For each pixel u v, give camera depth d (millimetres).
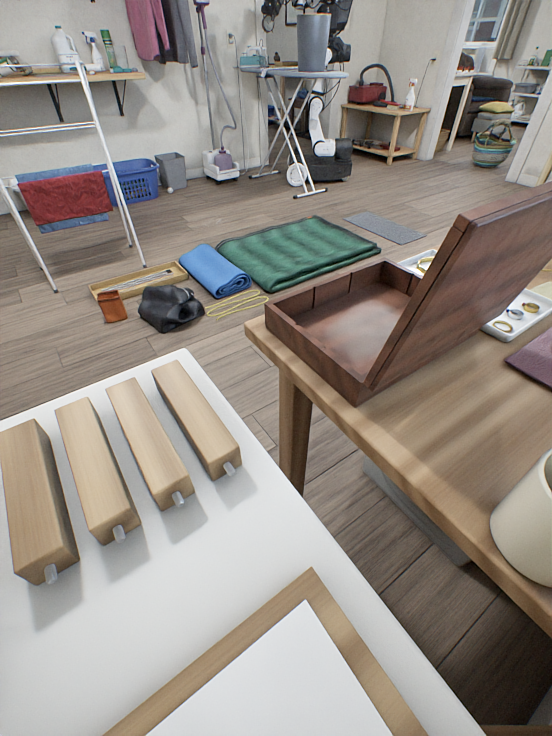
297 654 239
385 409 420
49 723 229
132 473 361
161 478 317
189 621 268
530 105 5704
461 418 409
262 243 2384
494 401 428
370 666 236
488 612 883
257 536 314
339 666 234
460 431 396
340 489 1127
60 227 2065
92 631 264
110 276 2161
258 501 338
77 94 2806
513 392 439
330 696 223
